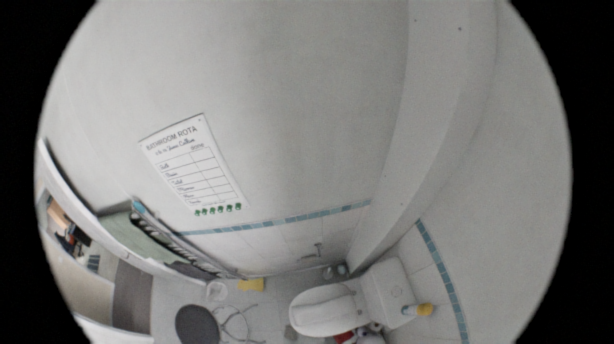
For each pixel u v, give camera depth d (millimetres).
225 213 560
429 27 158
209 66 232
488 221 219
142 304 876
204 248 759
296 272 1392
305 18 203
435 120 256
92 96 121
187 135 309
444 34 136
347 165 493
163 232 468
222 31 190
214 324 545
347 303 762
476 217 265
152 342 515
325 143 420
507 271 108
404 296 540
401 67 287
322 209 639
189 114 288
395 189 475
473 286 219
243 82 275
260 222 629
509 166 150
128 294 887
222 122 324
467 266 271
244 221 617
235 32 199
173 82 227
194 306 595
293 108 337
